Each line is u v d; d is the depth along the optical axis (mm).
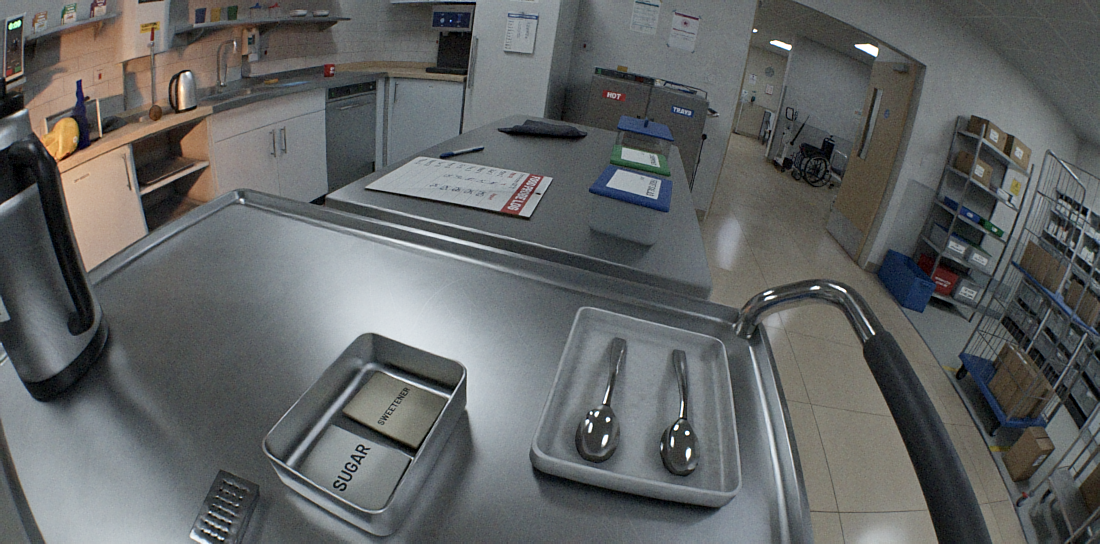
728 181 4954
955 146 2338
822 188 6309
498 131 1121
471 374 295
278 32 2148
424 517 189
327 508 171
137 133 1010
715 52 2741
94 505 99
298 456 198
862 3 2141
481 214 597
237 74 1948
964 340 2254
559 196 710
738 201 4205
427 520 188
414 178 687
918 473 150
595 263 528
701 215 3377
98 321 196
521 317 365
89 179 825
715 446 256
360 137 2789
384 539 172
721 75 2814
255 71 2094
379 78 2761
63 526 69
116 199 996
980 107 2057
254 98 1657
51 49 553
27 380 108
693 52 2787
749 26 2564
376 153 3054
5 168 74
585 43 2949
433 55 3262
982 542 80
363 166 2977
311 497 171
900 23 2082
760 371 333
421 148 3065
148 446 157
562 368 297
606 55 2970
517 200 654
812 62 6023
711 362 337
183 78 1213
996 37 1513
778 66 9562
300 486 167
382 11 3138
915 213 2760
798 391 1640
